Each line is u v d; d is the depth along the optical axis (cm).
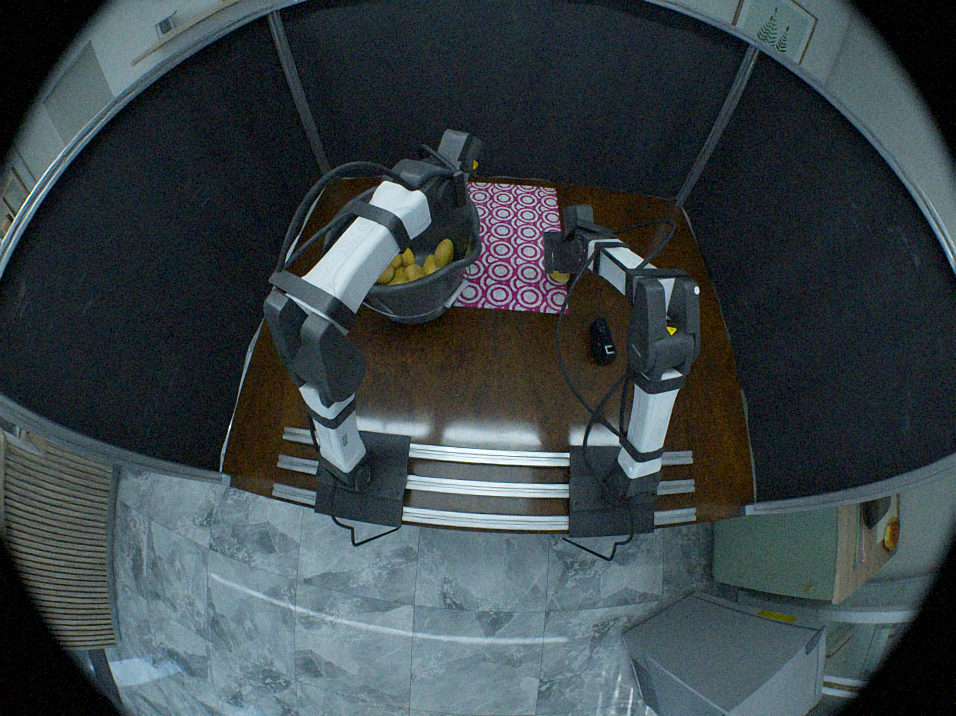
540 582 125.6
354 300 33.0
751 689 38.0
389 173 30.0
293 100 76.6
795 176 50.6
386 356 79.3
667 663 74.5
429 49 67.8
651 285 37.4
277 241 88.1
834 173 37.6
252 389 75.0
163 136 37.7
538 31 61.3
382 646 110.6
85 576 70.7
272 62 60.5
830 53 51.9
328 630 112.0
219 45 40.2
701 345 81.1
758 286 69.2
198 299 59.1
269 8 45.8
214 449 64.9
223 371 68.9
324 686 97.2
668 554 127.9
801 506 44.3
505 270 90.1
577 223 58.9
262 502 137.3
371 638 112.0
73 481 88.9
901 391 25.5
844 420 39.7
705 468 66.8
